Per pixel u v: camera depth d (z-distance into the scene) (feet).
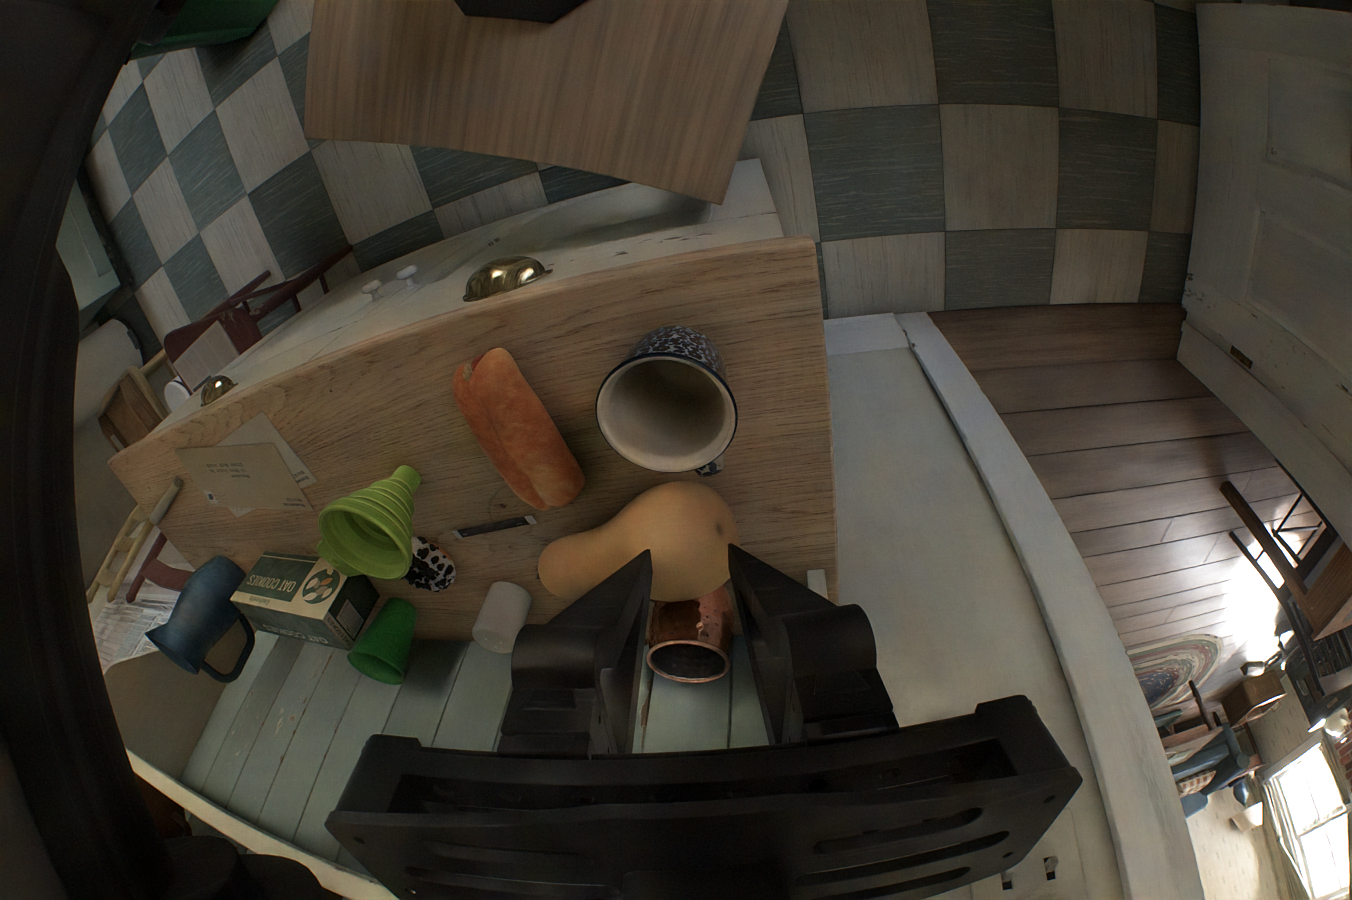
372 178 3.398
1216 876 7.837
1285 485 4.572
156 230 3.437
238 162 3.127
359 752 1.890
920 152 3.118
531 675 0.351
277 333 2.830
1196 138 2.456
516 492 1.409
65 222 2.538
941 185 3.258
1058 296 3.675
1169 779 1.140
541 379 1.339
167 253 3.644
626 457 1.134
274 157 3.158
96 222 3.078
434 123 1.310
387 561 1.501
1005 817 0.254
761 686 0.470
